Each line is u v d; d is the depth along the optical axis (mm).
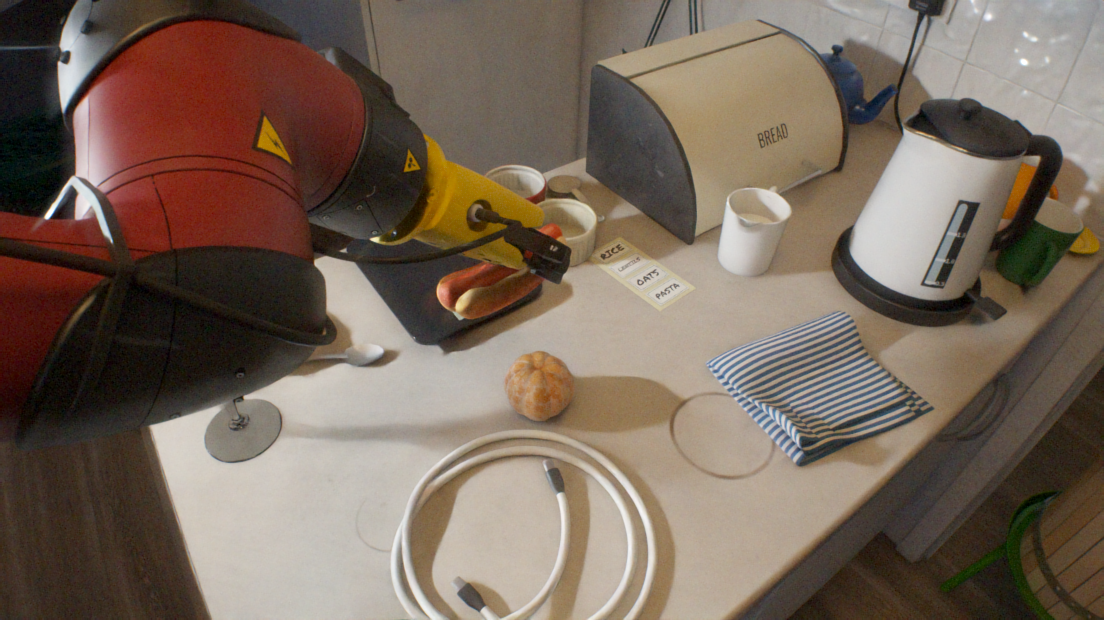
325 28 1564
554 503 563
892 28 997
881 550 1447
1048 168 659
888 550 1446
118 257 160
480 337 711
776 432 608
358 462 594
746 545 532
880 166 976
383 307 747
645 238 841
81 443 1664
